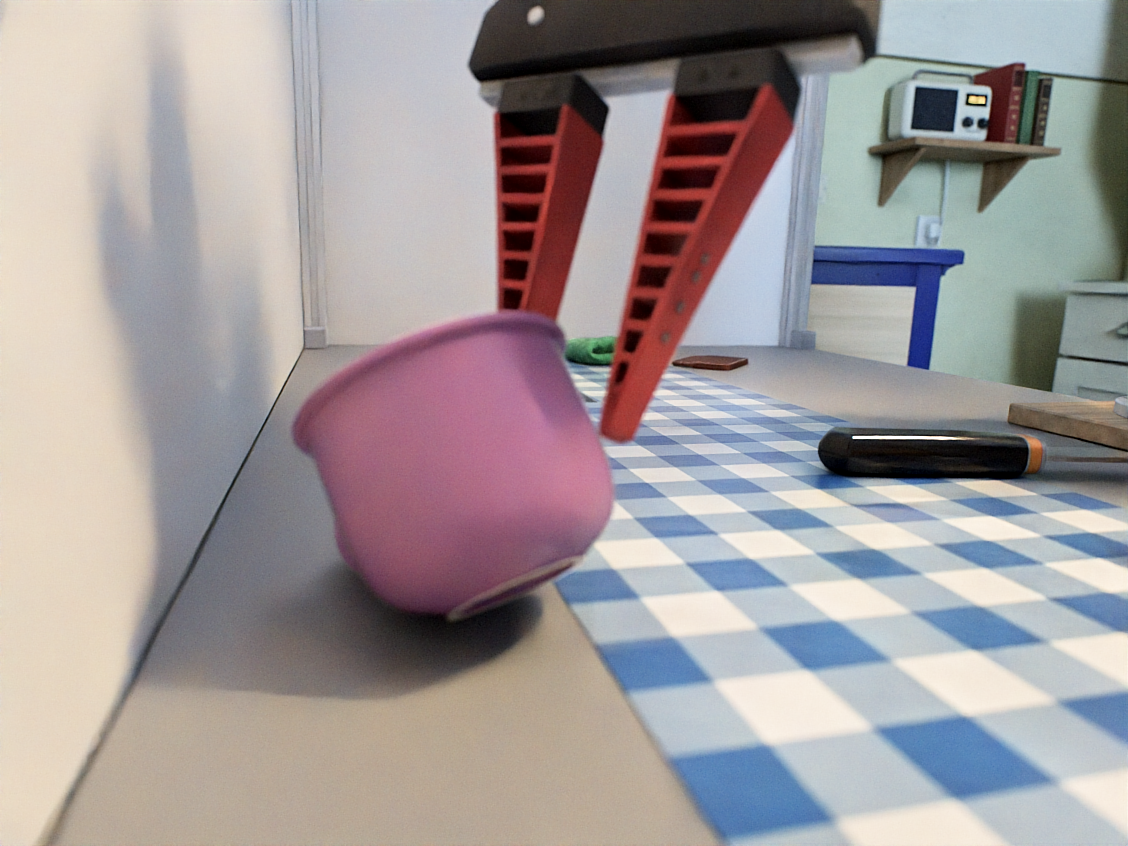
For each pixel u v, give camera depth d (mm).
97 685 181
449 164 1076
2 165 138
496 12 282
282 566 286
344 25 1008
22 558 142
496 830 155
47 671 152
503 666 218
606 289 1169
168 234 266
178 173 284
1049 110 2300
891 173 2160
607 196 1141
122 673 200
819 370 940
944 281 2328
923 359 1425
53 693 155
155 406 242
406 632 237
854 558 308
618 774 173
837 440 434
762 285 1233
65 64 171
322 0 996
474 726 189
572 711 197
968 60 2203
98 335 188
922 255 1373
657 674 215
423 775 171
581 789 167
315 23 973
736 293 1225
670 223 231
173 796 162
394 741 183
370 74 1027
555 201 260
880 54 2130
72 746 164
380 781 168
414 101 1048
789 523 350
